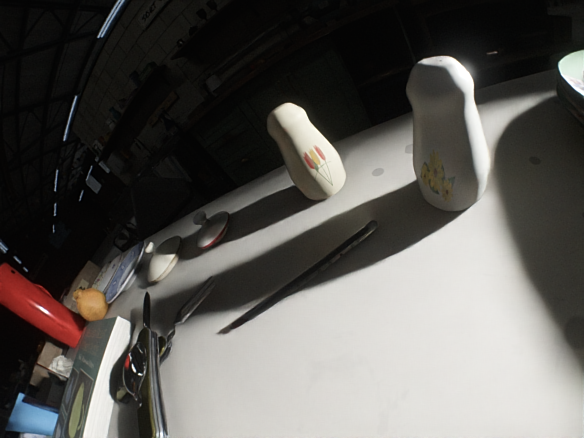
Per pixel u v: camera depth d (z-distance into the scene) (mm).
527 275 57
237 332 126
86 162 11128
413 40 1266
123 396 119
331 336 95
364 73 1212
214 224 219
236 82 1290
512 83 125
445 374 57
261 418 79
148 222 871
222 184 1863
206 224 222
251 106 1358
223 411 89
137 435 92
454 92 60
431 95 65
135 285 291
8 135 3258
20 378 1719
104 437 94
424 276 89
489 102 131
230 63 1605
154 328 180
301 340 102
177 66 1607
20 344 5926
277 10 1247
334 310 104
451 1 643
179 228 331
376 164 164
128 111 1852
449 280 80
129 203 2211
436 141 78
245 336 121
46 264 10086
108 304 319
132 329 200
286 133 135
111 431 101
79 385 141
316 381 82
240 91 1274
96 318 277
